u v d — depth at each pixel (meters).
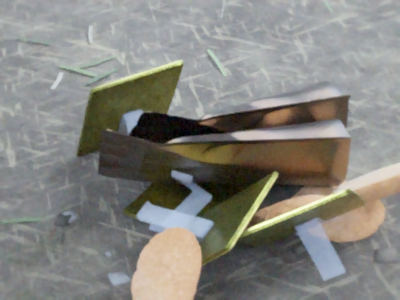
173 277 0.767
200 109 1.072
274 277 0.846
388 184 0.843
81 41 1.202
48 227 0.903
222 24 1.239
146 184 0.958
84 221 0.910
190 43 1.197
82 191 0.949
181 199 0.927
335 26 1.233
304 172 0.877
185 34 1.217
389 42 1.198
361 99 1.088
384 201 0.934
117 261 0.864
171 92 0.983
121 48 1.187
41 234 0.895
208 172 0.885
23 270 0.854
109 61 1.161
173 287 0.761
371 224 0.890
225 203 0.854
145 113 0.845
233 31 1.223
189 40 1.204
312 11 1.268
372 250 0.875
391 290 0.832
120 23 1.242
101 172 0.932
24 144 1.016
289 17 1.254
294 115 0.921
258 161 0.857
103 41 1.202
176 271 0.763
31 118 1.058
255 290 0.832
